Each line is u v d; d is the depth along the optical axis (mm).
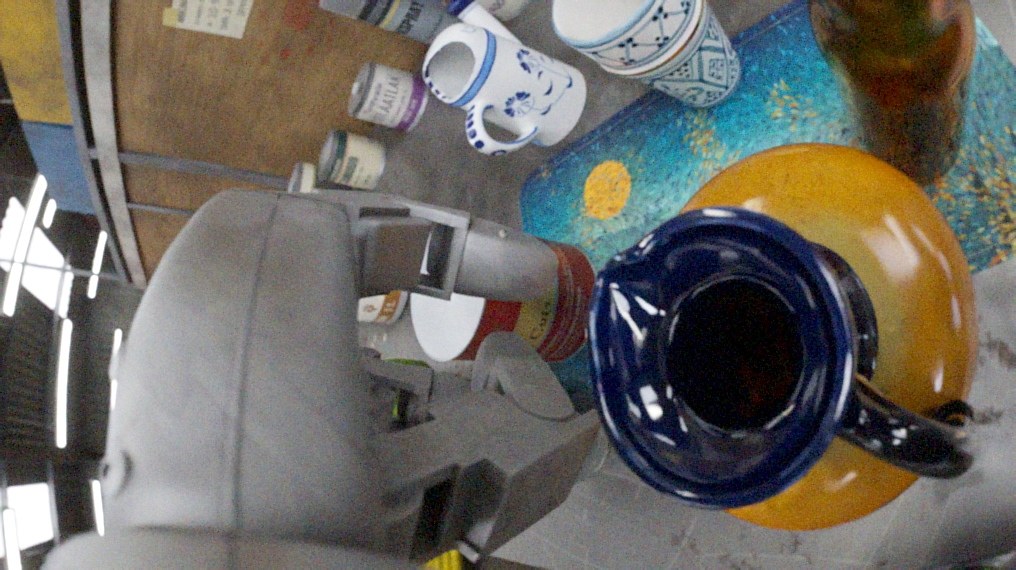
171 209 957
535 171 380
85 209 906
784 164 95
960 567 122
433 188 543
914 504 113
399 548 59
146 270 1275
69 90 477
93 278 5853
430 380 147
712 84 214
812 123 184
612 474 277
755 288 65
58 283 5354
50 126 578
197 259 51
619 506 266
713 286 71
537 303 271
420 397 143
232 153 830
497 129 442
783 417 56
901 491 64
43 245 4676
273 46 595
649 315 80
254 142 815
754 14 212
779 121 202
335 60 659
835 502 74
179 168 812
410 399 154
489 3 421
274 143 833
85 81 513
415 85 590
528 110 327
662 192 271
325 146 712
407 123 616
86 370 6411
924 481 112
